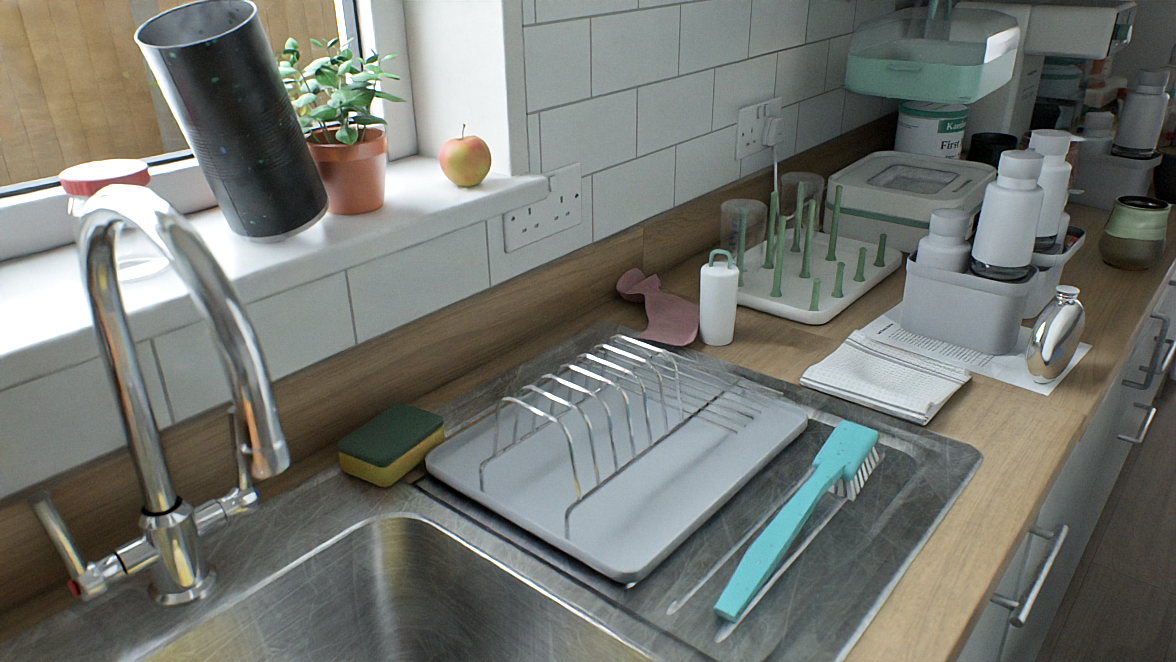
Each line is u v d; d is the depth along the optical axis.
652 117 1.218
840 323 1.152
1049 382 0.997
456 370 1.021
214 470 0.801
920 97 1.284
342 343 0.896
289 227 0.823
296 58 0.880
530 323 1.105
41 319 0.675
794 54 1.496
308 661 0.767
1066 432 0.907
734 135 1.411
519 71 0.994
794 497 0.759
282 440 0.506
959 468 0.844
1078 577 1.993
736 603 0.672
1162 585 1.969
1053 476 0.861
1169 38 2.441
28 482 0.690
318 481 0.838
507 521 0.790
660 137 1.247
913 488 0.818
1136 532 2.134
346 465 0.843
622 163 1.192
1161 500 2.248
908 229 1.352
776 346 1.093
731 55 1.337
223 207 0.814
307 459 0.878
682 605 0.692
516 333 1.089
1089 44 1.635
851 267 1.322
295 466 0.867
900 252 1.328
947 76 1.246
